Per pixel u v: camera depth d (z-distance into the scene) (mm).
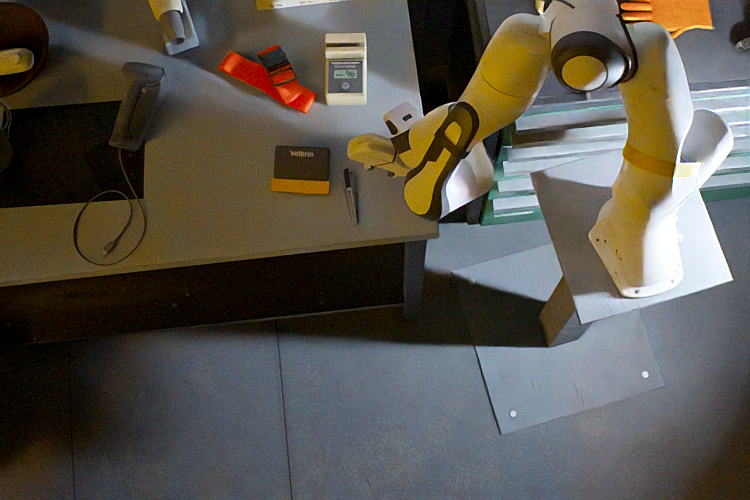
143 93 2195
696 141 1657
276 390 2926
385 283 2787
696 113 1696
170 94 2224
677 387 2899
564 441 2861
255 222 2129
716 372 2908
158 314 2775
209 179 2160
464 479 2837
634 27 1511
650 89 1519
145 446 2884
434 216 1750
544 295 2979
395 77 2222
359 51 2161
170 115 2208
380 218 2125
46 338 2761
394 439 2876
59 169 2177
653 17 2153
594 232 2009
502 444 2864
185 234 2125
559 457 2848
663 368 2917
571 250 2010
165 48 2221
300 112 2202
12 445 2892
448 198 1736
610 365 2911
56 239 2128
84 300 2792
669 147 1596
